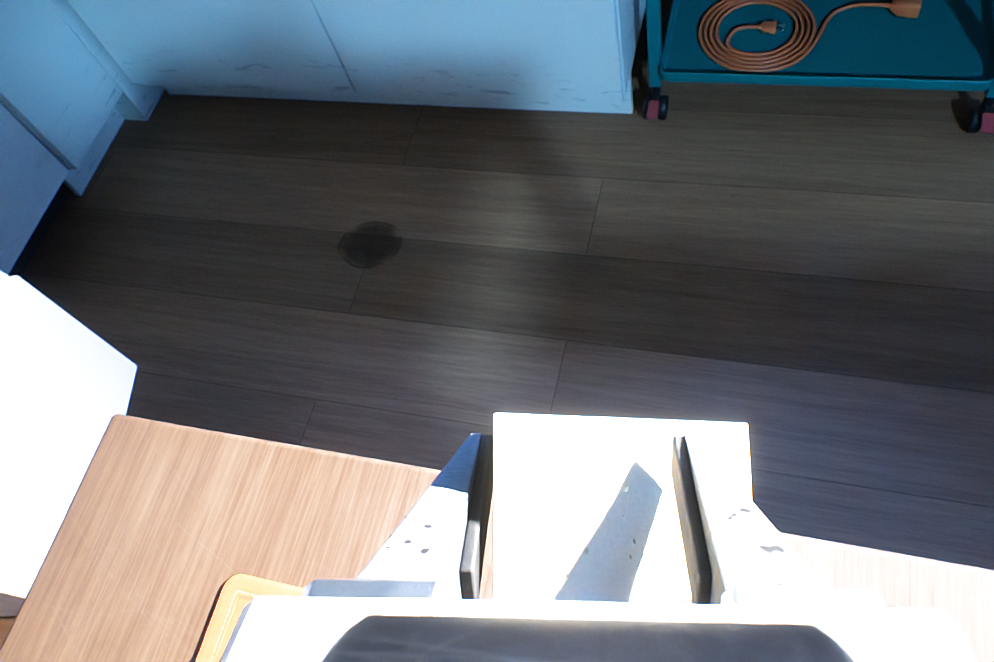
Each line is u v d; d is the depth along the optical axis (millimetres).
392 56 1629
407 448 1438
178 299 1710
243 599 399
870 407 1312
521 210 1646
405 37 1574
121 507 440
